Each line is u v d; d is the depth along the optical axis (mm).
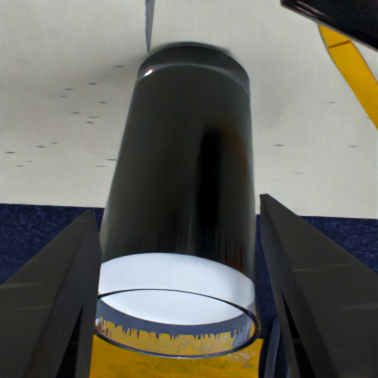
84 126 561
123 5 463
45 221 2429
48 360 127
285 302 146
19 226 2467
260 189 609
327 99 518
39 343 123
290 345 145
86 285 152
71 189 628
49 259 144
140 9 465
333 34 461
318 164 577
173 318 475
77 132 567
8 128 568
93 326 156
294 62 492
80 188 626
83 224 155
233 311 461
